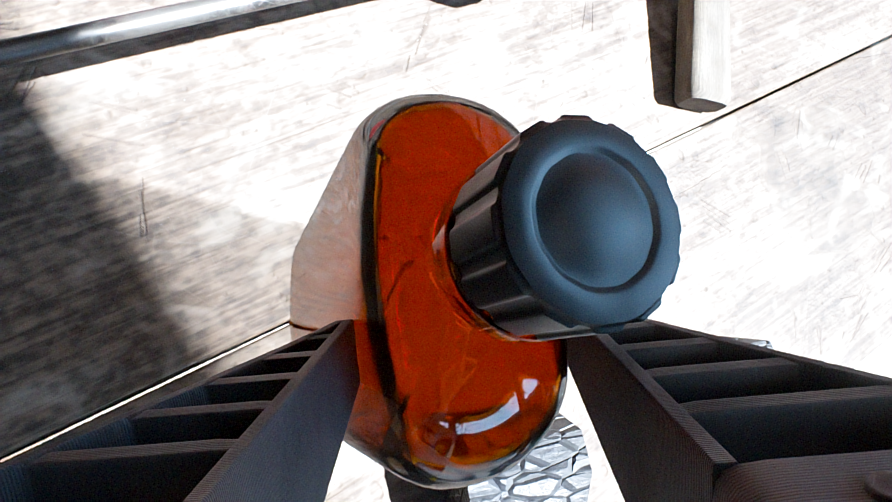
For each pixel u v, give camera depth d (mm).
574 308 77
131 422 79
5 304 237
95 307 248
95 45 221
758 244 380
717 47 365
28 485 68
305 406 88
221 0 235
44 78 258
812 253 395
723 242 371
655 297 82
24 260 242
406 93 316
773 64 418
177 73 277
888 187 435
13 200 245
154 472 67
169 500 68
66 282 246
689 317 351
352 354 125
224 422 79
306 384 89
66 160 255
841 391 65
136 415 80
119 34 221
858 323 398
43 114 255
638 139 364
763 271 377
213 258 267
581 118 85
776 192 395
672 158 369
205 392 91
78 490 68
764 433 64
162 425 79
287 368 103
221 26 289
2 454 228
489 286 83
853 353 391
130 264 255
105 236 254
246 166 280
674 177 367
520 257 76
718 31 367
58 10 265
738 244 375
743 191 385
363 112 305
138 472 67
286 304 274
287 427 79
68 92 260
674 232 85
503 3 348
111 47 269
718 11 368
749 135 396
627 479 83
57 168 253
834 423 63
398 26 322
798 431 64
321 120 297
